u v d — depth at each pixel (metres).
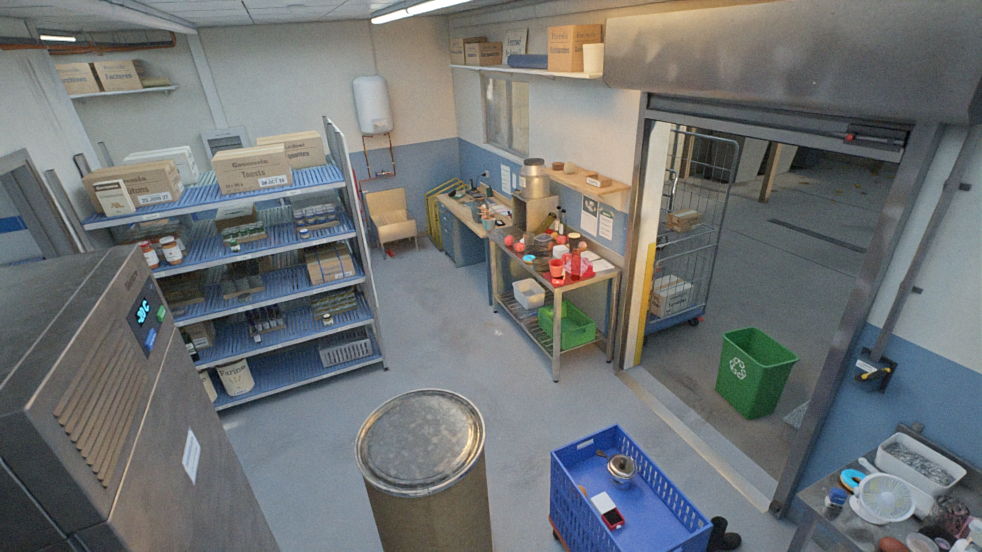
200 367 3.110
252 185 2.855
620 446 2.292
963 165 1.435
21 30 2.495
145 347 1.140
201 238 3.190
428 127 5.651
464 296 4.749
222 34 4.452
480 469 1.933
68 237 2.420
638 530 1.947
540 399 3.349
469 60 4.267
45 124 2.495
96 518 0.799
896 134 1.559
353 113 5.233
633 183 2.870
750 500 2.546
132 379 1.027
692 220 3.575
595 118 3.165
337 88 5.059
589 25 2.797
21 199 2.261
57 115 2.652
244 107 4.778
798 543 1.756
